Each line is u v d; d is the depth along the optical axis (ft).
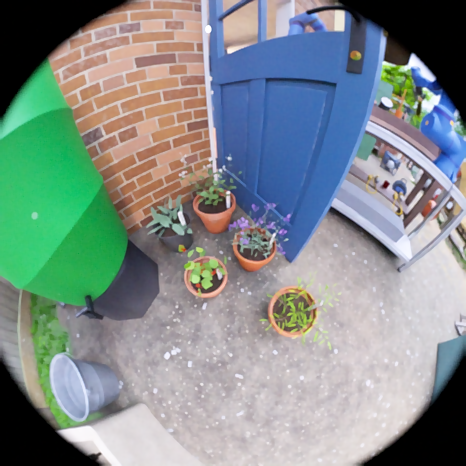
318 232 2.968
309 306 1.490
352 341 1.568
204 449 0.637
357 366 1.272
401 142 1.044
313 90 0.795
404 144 1.016
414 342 1.059
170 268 2.519
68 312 1.720
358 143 0.797
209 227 2.786
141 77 1.113
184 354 1.656
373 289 2.051
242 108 1.723
